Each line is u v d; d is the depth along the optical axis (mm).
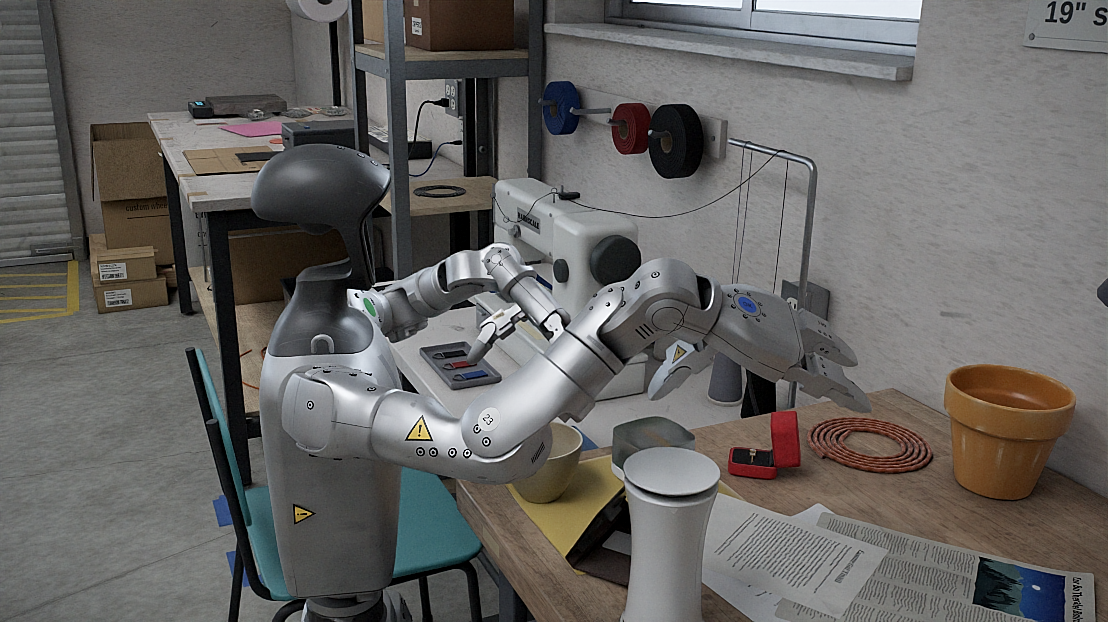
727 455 1270
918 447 1287
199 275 4245
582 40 2294
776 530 1094
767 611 959
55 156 5077
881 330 1510
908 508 1149
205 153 3246
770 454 1232
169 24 5177
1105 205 1146
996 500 1169
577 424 1673
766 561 1038
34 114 4990
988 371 1232
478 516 1143
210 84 5348
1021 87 1230
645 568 881
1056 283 1219
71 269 5076
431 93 3355
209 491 2947
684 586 880
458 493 1204
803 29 1795
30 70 4927
